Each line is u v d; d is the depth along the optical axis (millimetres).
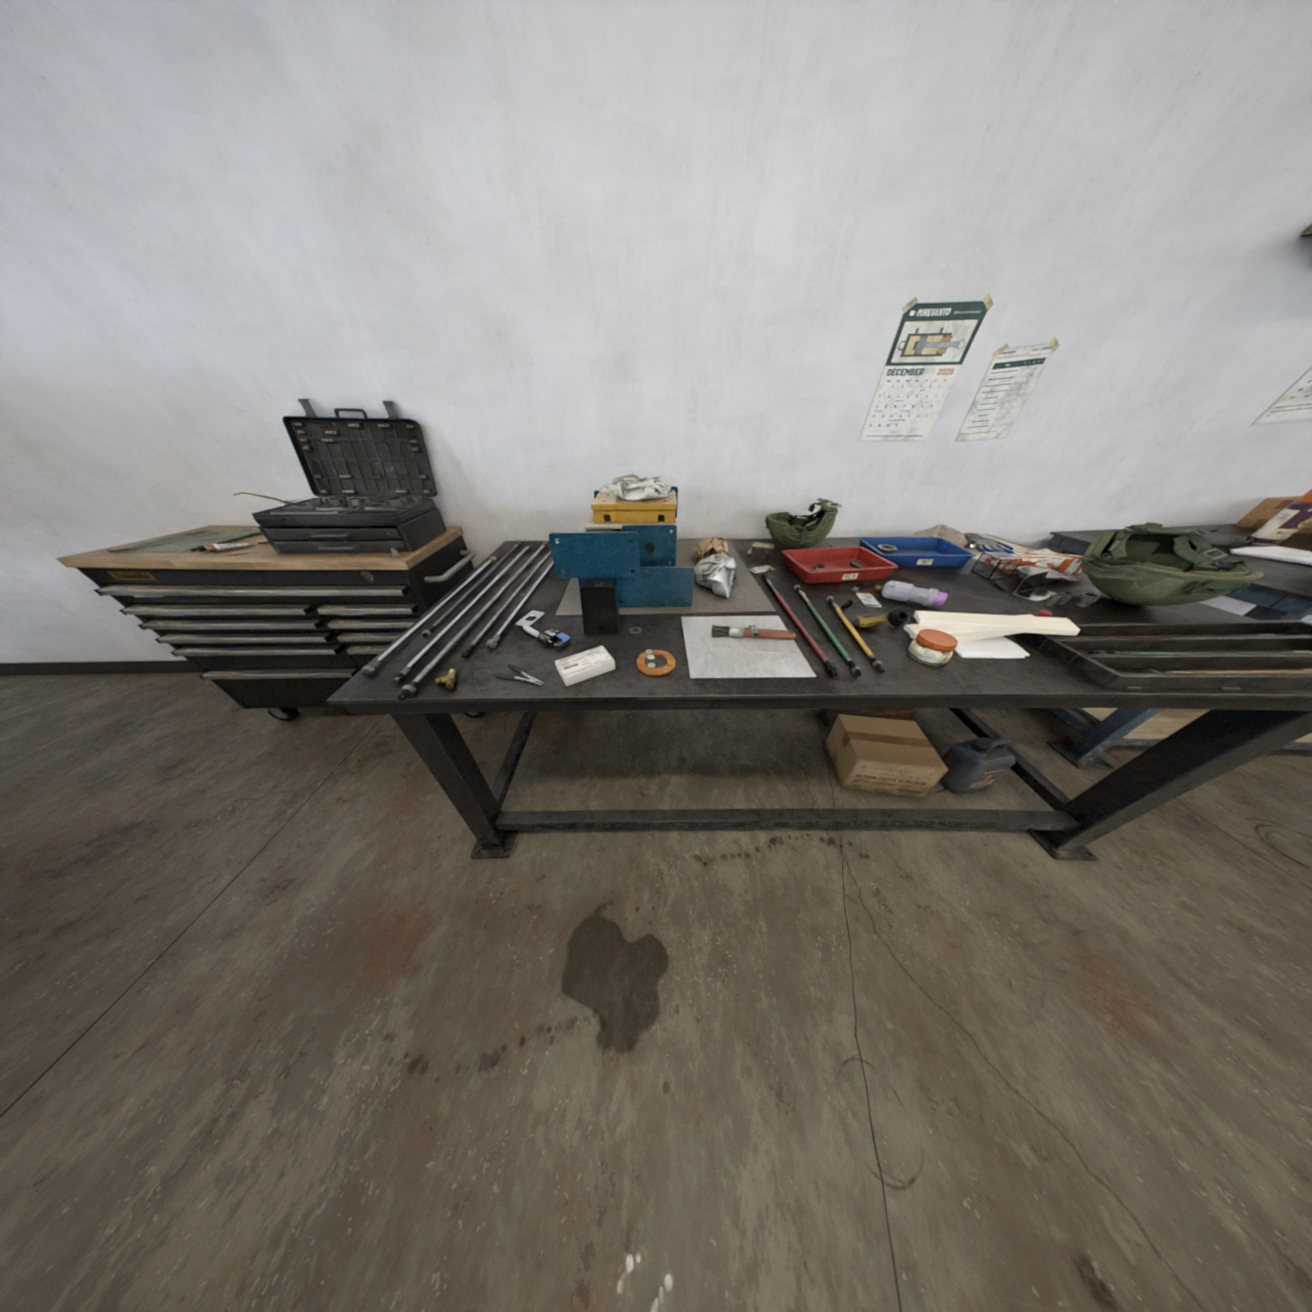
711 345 1306
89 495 1641
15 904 1266
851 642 933
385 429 1445
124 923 1196
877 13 962
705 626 1006
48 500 1659
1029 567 1250
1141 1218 789
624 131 1041
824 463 1546
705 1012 976
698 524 1705
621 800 1489
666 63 987
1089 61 1018
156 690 2130
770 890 1210
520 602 1109
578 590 1212
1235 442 1542
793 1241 743
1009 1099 880
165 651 2170
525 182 1091
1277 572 1247
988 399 1417
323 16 969
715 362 1335
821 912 1159
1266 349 1372
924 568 1350
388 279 1212
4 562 1837
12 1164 875
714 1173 793
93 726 1906
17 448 1542
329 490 1520
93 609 1994
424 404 1413
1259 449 1561
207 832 1421
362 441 1454
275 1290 735
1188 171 1129
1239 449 1558
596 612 943
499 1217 764
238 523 1704
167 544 1423
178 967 1098
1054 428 1485
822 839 1350
